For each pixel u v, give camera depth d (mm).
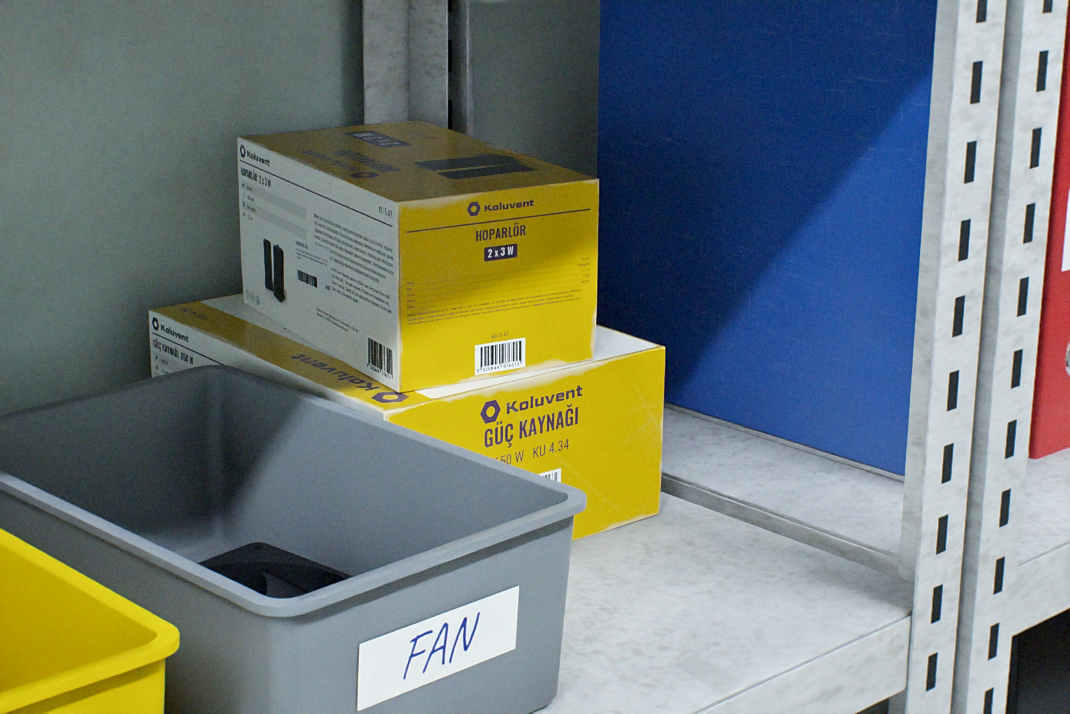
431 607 822
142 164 1165
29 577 804
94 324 1167
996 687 1071
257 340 1102
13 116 1101
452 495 934
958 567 1018
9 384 1137
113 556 842
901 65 1124
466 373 1030
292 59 1223
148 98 1158
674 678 929
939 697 1033
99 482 1014
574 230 1042
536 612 873
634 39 1268
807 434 1229
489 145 1127
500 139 1357
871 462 1197
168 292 1198
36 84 1107
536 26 1356
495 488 912
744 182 1225
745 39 1202
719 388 1275
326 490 1002
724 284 1254
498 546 842
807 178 1189
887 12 1124
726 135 1228
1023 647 1603
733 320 1254
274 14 1206
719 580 1040
